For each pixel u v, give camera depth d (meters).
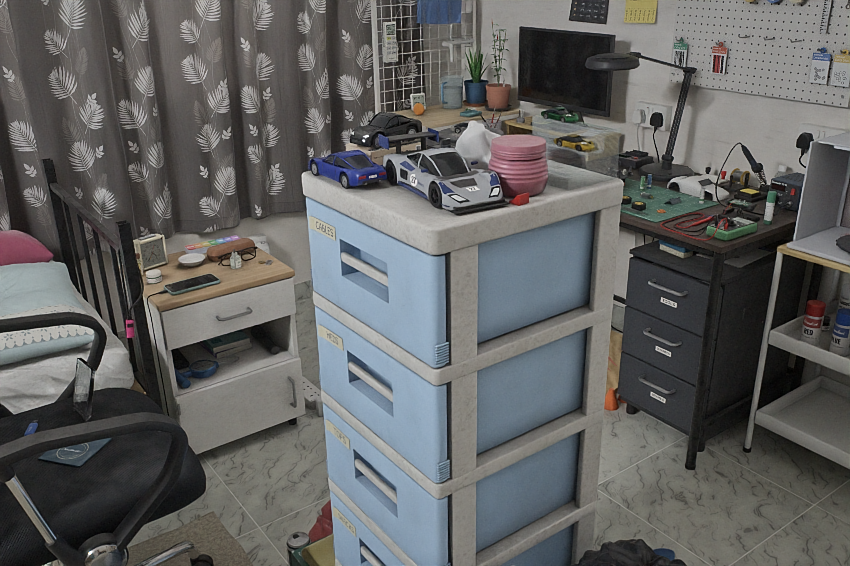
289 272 2.486
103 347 1.955
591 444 1.519
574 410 1.499
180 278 2.450
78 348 2.203
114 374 2.213
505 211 1.188
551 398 1.436
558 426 1.450
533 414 1.420
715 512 2.274
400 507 1.425
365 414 1.447
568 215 1.270
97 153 2.888
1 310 2.183
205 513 2.313
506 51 3.556
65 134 2.825
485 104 3.586
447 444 1.296
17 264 2.491
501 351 1.282
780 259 2.275
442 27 3.703
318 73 3.282
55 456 1.668
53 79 2.732
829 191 2.298
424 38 3.664
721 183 2.727
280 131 3.308
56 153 2.797
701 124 2.829
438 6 3.393
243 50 3.090
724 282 2.279
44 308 2.187
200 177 3.155
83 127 2.863
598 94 3.009
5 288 2.315
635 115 2.985
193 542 2.189
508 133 3.369
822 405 2.563
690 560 2.100
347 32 3.320
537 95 3.269
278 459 2.551
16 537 1.459
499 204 1.196
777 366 2.640
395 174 1.311
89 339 2.150
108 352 2.206
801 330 2.361
